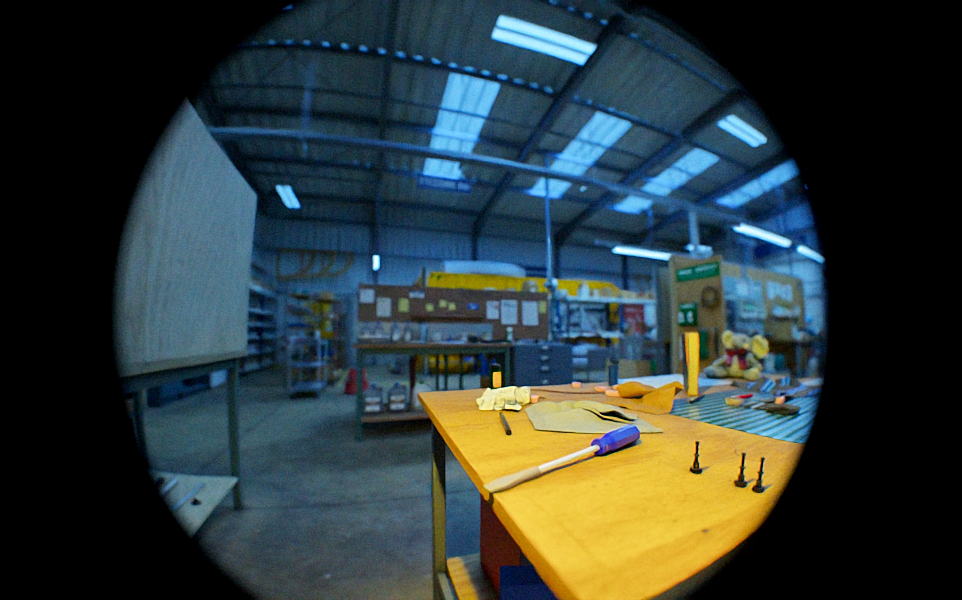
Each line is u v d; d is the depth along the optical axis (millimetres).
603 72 5518
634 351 4359
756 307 4450
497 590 819
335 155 7602
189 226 1029
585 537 276
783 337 4302
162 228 860
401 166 8223
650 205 10577
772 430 521
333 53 4737
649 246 13728
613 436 496
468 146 7663
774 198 9613
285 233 9363
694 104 6125
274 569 1099
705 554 225
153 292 836
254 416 3440
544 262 12019
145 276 789
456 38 4872
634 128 7023
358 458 2399
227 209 1337
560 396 974
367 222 9999
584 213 10526
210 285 1224
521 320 3986
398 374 7416
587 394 1002
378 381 6446
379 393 3064
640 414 731
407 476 2110
